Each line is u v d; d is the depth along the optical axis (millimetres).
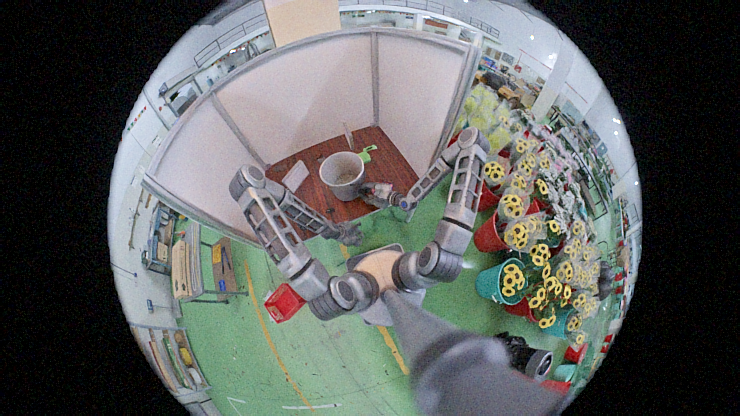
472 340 55
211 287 1475
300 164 1076
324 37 513
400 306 220
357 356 1272
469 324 1341
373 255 714
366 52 735
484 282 1304
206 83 2921
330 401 1009
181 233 970
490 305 1395
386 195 879
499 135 1424
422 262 508
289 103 886
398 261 670
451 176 2029
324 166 969
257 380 1014
